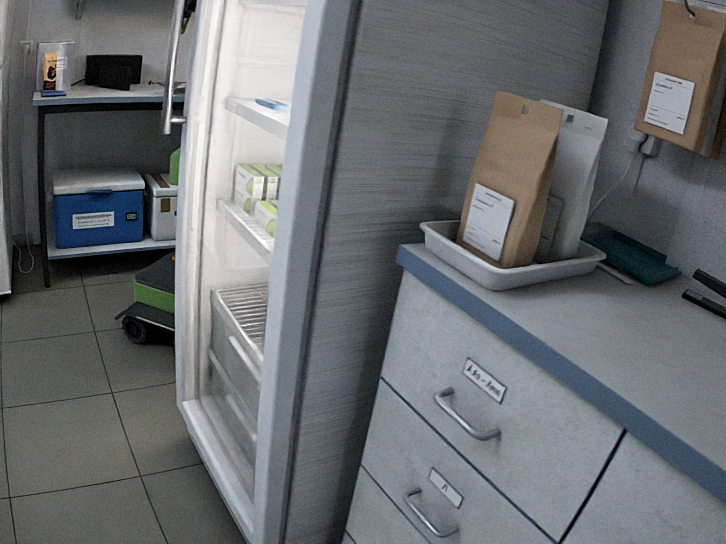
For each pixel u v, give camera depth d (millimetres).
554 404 584
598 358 558
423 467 800
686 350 607
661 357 580
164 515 1260
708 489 404
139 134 2626
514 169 683
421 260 738
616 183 953
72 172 2315
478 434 646
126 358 1848
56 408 1518
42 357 1730
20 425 1401
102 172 2372
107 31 2289
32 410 1477
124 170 2445
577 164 721
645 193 952
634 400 488
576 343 583
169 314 1897
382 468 896
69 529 1125
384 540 914
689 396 505
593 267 791
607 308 689
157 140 2696
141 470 1386
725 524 396
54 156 2410
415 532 831
